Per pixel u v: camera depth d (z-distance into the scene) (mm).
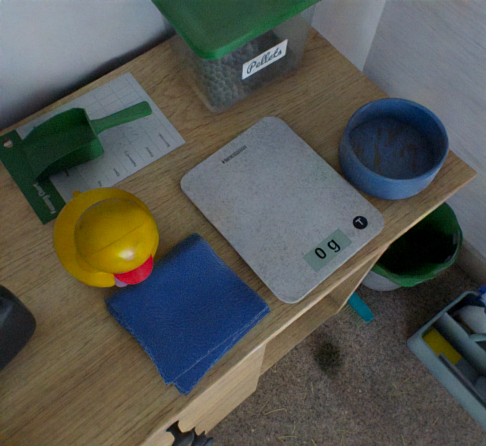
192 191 625
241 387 947
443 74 1135
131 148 670
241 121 691
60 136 671
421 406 1340
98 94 707
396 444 1303
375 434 1312
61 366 555
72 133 674
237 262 605
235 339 559
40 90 699
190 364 539
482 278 1445
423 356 1346
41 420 534
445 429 1320
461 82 1108
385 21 1185
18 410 538
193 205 637
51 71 687
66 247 513
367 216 611
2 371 554
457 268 1497
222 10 588
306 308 584
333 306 1357
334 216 611
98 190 536
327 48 744
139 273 510
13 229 622
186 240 600
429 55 1136
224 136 680
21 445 525
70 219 514
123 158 664
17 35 618
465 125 1171
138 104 658
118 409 537
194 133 682
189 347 546
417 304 1451
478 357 1320
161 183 650
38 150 665
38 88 694
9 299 490
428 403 1344
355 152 661
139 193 643
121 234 457
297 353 1391
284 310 580
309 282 576
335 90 713
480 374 1368
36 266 602
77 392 544
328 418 1325
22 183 647
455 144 1232
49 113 692
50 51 663
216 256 594
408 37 1156
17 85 670
